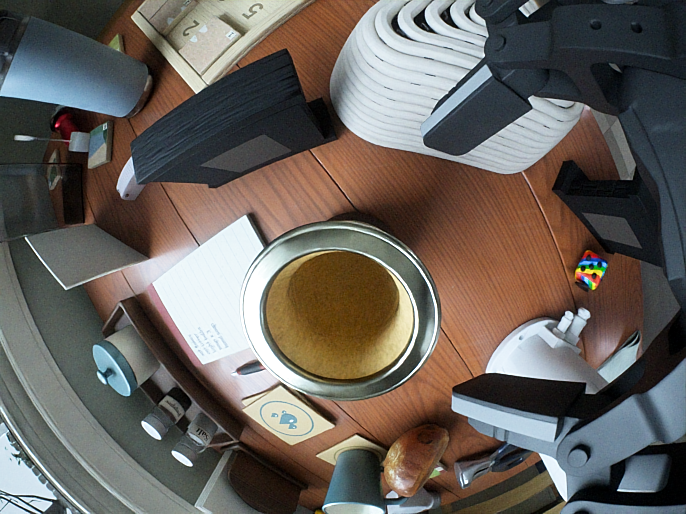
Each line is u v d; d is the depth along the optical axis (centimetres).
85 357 28.4
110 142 23.6
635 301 20.0
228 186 23.4
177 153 12.1
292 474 32.9
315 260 19.1
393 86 12.9
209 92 11.1
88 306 34.7
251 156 18.1
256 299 10.9
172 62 19.8
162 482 24.7
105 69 13.5
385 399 26.6
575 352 17.2
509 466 26.6
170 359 27.7
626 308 20.4
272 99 11.0
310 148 21.7
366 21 10.5
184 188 24.0
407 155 21.1
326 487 33.0
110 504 14.6
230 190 23.5
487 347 23.9
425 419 26.8
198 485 29.9
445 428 24.4
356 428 28.2
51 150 26.1
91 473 14.8
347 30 18.9
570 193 17.6
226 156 15.9
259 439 31.2
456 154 8.7
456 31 9.7
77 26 23.9
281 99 10.9
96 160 23.7
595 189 14.2
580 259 20.6
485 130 7.1
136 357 24.6
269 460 32.5
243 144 14.9
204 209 24.2
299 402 26.9
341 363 12.9
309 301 18.3
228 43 18.7
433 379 25.4
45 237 17.2
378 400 26.7
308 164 22.2
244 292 10.9
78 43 8.7
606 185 12.8
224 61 19.5
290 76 10.6
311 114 16.4
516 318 22.9
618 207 12.0
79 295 33.6
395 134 18.3
